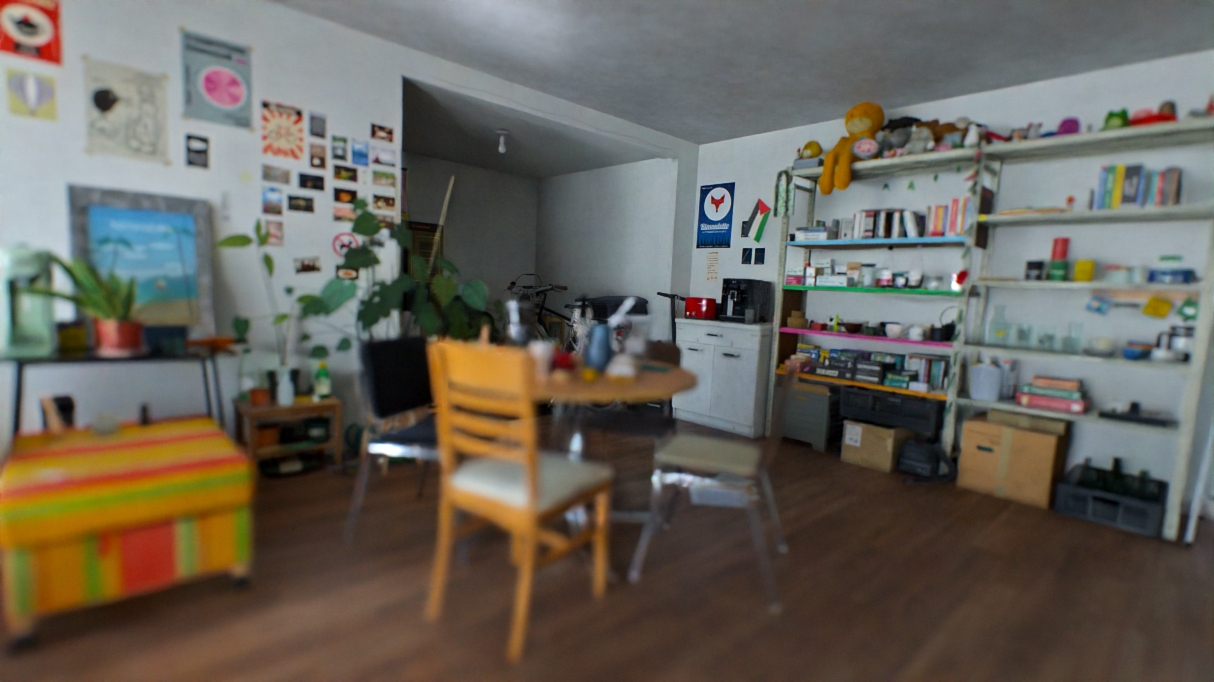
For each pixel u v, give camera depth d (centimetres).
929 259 403.5
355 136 334.5
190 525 180.7
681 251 546.6
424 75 358.3
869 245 392.9
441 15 304.6
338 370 342.5
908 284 363.9
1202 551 264.8
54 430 202.1
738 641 178.7
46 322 234.1
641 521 261.4
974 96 379.9
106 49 258.0
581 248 635.6
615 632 180.3
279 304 317.0
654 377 230.7
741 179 514.2
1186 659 180.9
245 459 191.9
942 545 257.3
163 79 272.6
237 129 294.9
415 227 573.8
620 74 376.1
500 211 659.0
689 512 281.2
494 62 366.2
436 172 601.1
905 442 360.5
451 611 187.3
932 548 253.6
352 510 229.1
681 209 539.8
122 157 265.7
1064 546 262.8
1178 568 245.7
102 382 269.7
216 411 302.3
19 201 244.8
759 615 193.8
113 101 261.4
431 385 265.7
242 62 293.0
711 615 192.4
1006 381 341.7
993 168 354.9
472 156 581.8
